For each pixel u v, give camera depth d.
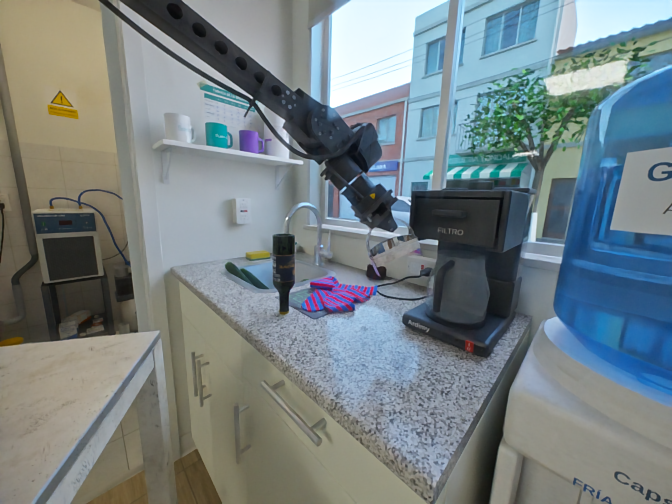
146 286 0.984
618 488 0.285
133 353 0.403
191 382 1.069
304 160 1.284
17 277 1.716
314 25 1.075
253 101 0.384
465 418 0.343
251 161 1.155
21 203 1.714
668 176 0.265
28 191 1.756
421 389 0.394
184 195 1.024
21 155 1.712
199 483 1.060
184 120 0.876
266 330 0.553
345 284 0.859
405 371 0.434
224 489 0.886
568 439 0.312
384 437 0.312
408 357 0.473
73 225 1.631
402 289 0.837
